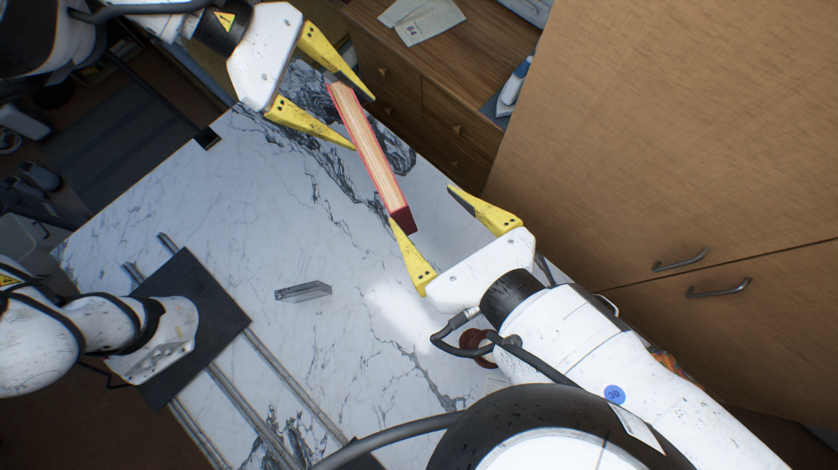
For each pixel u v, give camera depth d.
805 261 0.475
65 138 1.963
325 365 0.806
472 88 1.007
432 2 1.067
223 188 0.943
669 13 0.373
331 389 0.790
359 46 1.212
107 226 0.916
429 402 0.779
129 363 0.714
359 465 0.722
